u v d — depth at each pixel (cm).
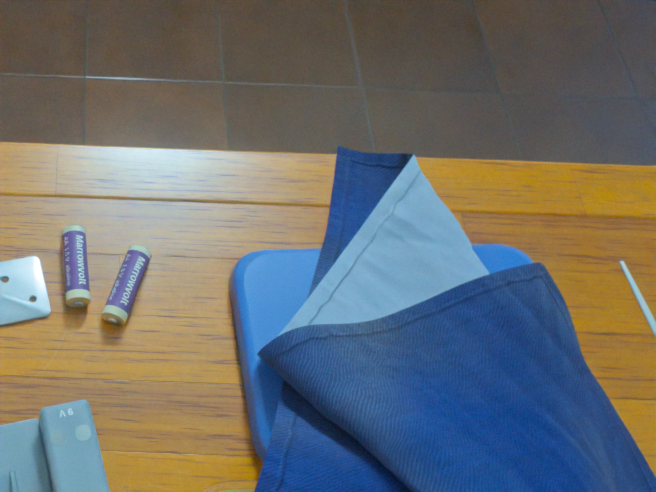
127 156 46.8
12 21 178.1
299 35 177.5
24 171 46.2
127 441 38.5
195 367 40.4
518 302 39.7
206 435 38.7
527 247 44.2
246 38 176.7
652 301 42.7
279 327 39.8
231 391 39.8
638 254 44.1
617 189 46.2
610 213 45.4
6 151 46.8
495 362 37.7
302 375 35.6
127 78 170.5
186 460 38.1
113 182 45.9
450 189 46.0
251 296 40.6
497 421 34.8
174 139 162.6
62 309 41.9
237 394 39.7
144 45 175.2
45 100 167.1
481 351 38.1
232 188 45.8
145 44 175.3
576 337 40.8
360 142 163.0
